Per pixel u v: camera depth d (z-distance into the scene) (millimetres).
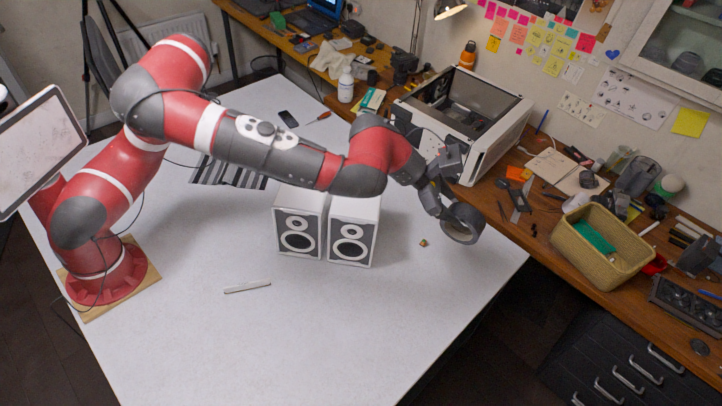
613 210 1493
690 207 1593
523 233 1448
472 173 1611
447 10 1672
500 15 1780
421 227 1391
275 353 1056
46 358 1718
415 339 1115
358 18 2440
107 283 1082
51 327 1808
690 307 1253
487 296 1228
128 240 1235
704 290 1330
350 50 2258
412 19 2148
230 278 1194
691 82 1242
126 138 937
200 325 1089
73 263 974
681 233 1507
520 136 1844
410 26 2180
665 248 1458
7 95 730
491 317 2031
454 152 847
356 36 2346
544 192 1586
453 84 1898
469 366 1852
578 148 1815
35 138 809
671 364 1277
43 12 2184
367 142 757
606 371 1494
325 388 1008
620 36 1337
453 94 1927
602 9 1490
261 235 1309
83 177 891
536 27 1695
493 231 1407
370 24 2391
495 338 1956
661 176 1617
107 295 1090
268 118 1729
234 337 1075
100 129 2732
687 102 1437
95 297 1092
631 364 1350
